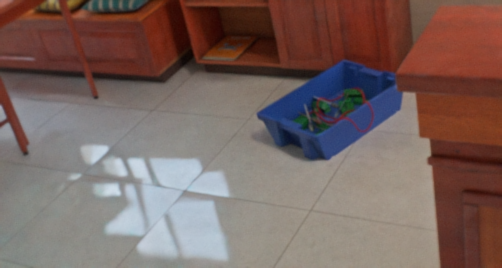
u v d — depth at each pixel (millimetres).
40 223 2993
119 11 3888
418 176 2737
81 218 2963
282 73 3735
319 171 2904
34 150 3589
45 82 4351
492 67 1144
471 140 1243
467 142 1285
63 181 3259
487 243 1386
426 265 2308
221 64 3906
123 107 3815
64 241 2843
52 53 4237
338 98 3374
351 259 2407
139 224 2839
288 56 3582
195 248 2632
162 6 3884
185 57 4137
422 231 2456
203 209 2839
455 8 1378
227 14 4040
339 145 2976
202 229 2725
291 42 3527
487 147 1270
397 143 2966
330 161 2952
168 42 3961
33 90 4279
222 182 2981
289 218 2673
